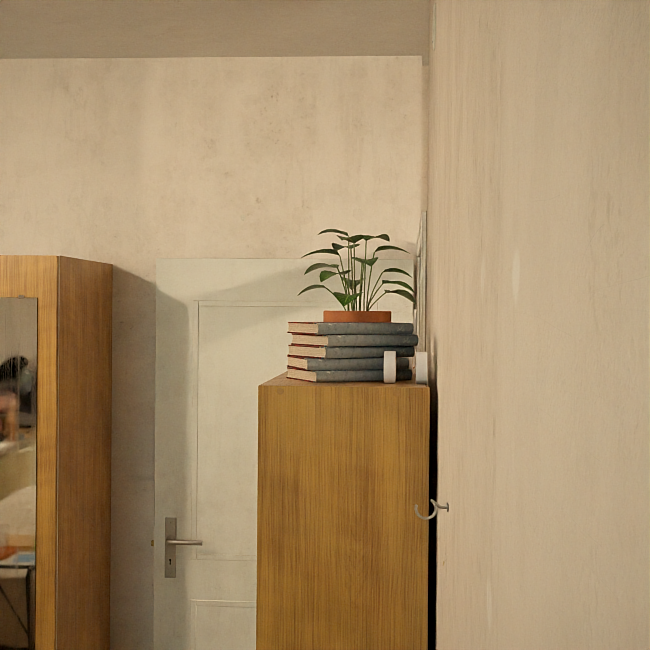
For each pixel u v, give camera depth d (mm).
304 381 1823
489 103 727
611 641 291
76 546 3336
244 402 3562
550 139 421
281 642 1718
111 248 3736
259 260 3553
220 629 3576
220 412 3568
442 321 1547
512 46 575
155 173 3722
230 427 3566
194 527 3575
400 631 1704
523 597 499
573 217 362
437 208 1827
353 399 1705
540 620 438
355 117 3670
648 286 251
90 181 3739
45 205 3752
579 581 344
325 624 1712
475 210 857
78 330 3333
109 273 3678
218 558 3570
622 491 278
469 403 910
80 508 3373
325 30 3338
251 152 3697
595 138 322
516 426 536
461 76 1092
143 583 3741
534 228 470
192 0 3030
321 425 1710
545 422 428
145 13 3167
